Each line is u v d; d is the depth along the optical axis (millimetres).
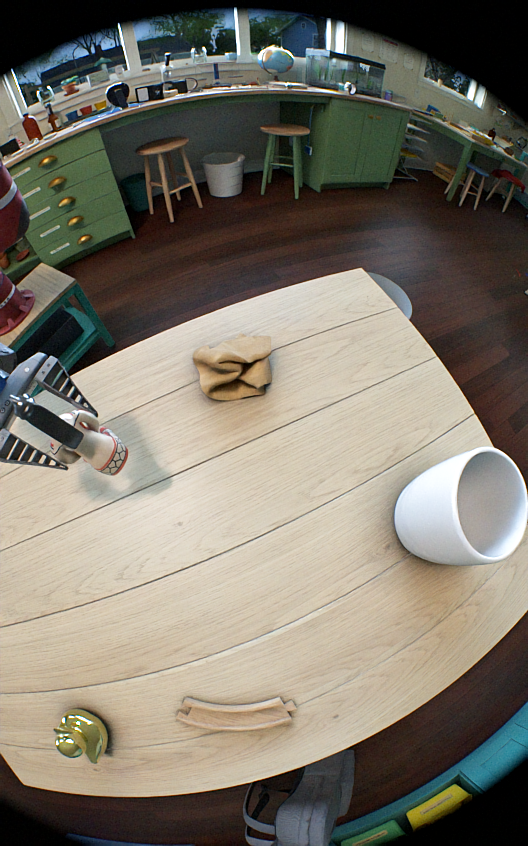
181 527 415
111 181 1077
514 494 260
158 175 1555
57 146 757
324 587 376
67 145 779
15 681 326
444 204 1631
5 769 518
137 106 744
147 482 439
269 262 1328
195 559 399
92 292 1342
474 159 1667
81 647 356
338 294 542
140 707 322
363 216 1485
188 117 1188
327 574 381
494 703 584
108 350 1200
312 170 1495
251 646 354
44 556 406
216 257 1360
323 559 389
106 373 508
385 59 711
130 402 485
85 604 383
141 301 1284
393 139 1187
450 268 1316
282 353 499
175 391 486
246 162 1670
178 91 837
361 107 936
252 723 305
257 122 1347
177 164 1524
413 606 353
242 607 374
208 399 478
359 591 369
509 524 259
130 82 795
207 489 431
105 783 253
